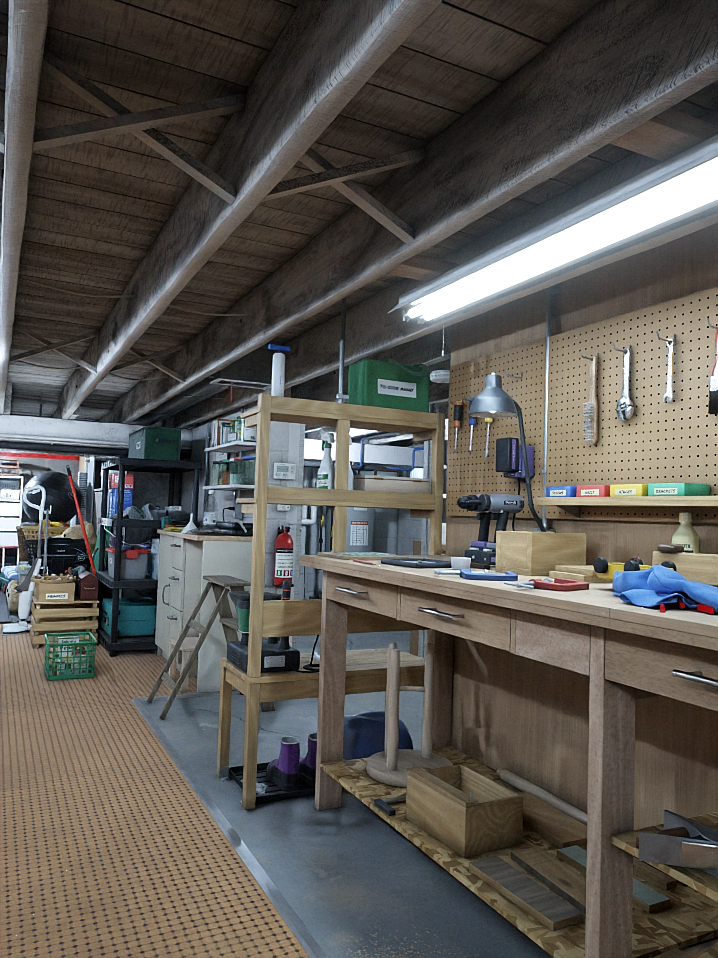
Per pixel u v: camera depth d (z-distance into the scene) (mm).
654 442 2004
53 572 6155
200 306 3249
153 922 1843
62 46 1439
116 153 1866
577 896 1691
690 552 1819
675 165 1348
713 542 1855
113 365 3471
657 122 1247
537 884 1740
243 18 1340
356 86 1142
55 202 2182
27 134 1319
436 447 2968
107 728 3438
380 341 2912
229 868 2133
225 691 2884
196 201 1923
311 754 2805
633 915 1652
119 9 1325
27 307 3363
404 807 2221
